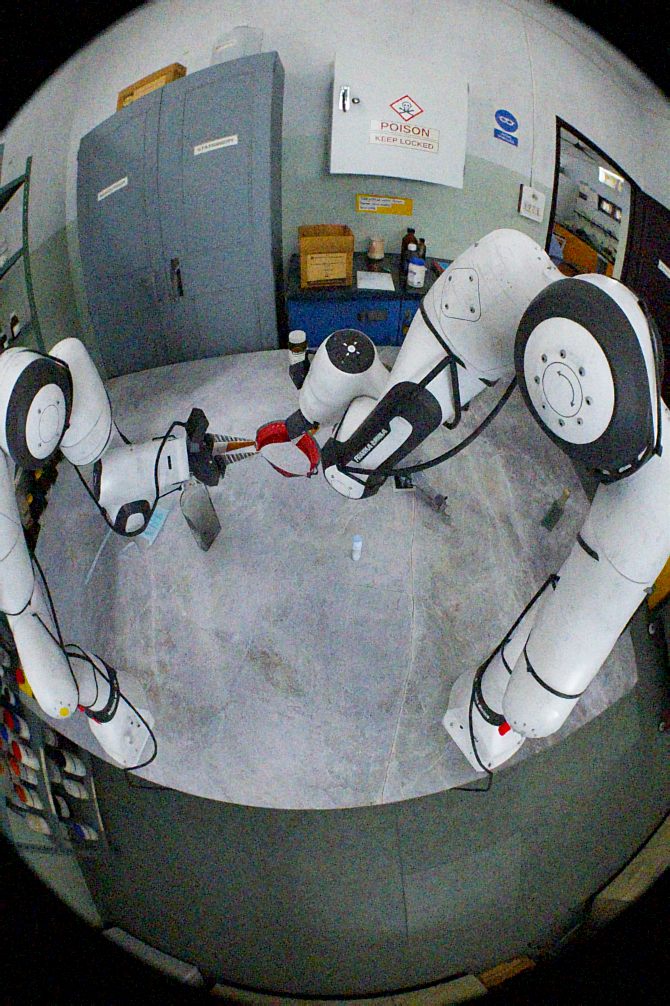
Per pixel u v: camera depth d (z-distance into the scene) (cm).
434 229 149.9
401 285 131.3
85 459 38.7
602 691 57.5
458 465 99.3
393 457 42.1
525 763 101.1
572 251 561.4
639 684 108.7
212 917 41.0
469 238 152.8
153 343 127.5
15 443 18.7
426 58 68.4
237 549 81.3
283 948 33.5
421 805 95.8
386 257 153.7
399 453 41.1
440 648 69.1
